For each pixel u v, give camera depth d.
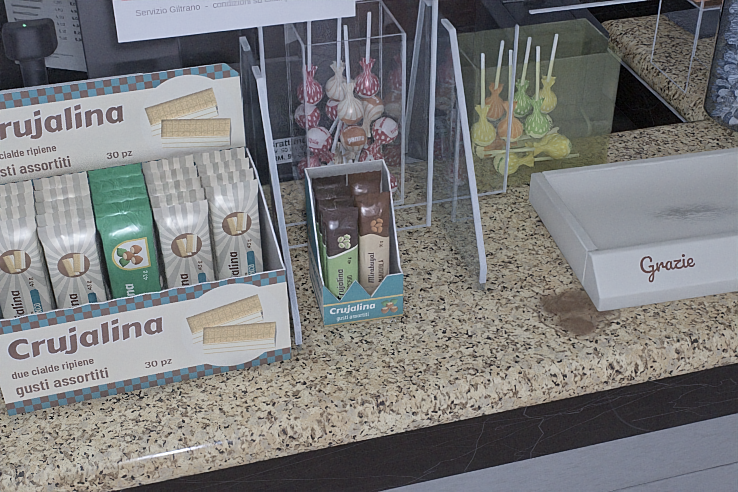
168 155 0.964
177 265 0.917
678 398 1.030
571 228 1.042
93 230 0.882
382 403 0.907
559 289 1.030
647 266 1.005
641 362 0.957
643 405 1.022
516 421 0.985
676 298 1.014
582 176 1.139
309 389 0.917
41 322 0.849
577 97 1.483
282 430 0.887
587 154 1.239
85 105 0.913
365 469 0.966
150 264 0.909
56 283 0.892
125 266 0.902
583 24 1.457
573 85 1.470
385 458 0.965
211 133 0.965
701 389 1.032
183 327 0.894
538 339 0.969
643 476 1.103
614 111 1.534
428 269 1.057
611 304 0.999
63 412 0.896
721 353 0.975
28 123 0.907
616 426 1.029
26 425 0.883
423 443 0.968
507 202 1.156
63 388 0.893
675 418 1.047
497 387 0.928
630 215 1.102
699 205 1.116
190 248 0.911
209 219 0.953
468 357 0.950
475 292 1.027
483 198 1.163
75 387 0.896
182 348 0.906
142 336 0.887
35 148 0.922
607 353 0.955
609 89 1.574
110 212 0.900
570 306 1.007
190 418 0.889
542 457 1.041
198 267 0.924
